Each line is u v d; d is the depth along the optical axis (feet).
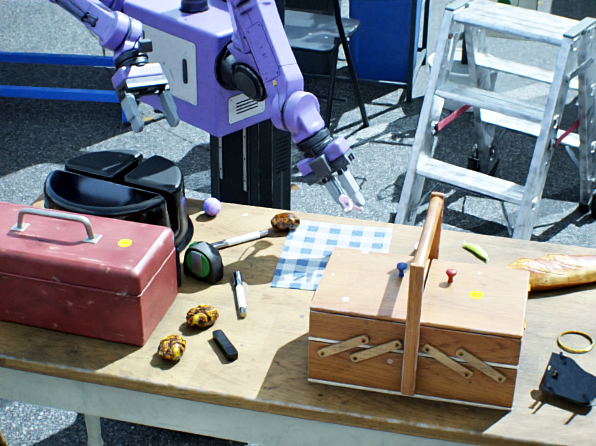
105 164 7.207
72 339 6.200
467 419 5.626
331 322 5.676
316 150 6.810
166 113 7.290
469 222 12.435
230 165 9.057
